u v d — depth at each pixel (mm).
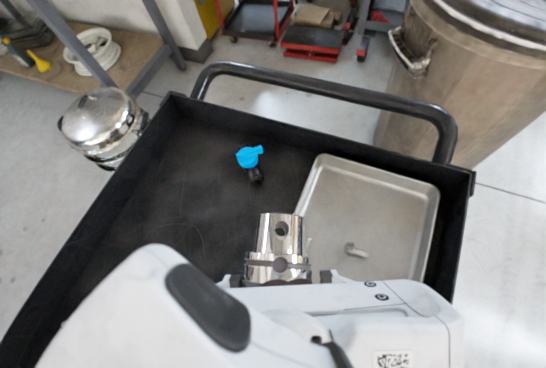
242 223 349
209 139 414
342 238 321
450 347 119
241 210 357
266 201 358
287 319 129
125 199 381
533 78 557
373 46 1542
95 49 1457
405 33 751
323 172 361
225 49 1702
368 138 1285
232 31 1611
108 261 351
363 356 120
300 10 1631
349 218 330
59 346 75
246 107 1470
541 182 1086
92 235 347
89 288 339
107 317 71
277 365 71
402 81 813
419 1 609
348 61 1516
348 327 125
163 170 401
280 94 1477
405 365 119
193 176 390
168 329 67
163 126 406
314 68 1528
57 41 1659
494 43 511
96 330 72
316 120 1370
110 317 71
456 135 316
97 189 1372
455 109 711
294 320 129
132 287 71
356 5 1720
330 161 350
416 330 119
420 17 616
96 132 988
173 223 362
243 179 376
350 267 306
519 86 585
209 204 367
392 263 301
